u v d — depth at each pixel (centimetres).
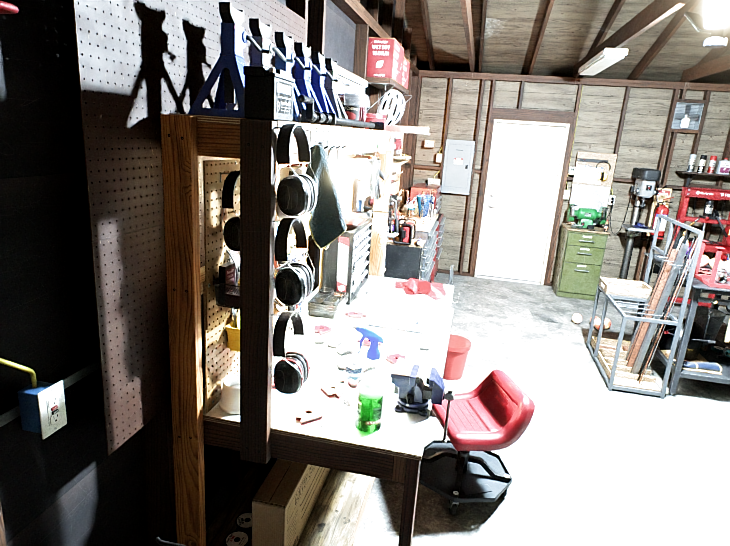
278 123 135.6
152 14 133.2
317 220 164.0
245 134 133.8
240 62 144.4
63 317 128.2
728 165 594.0
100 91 118.5
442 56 645.5
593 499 273.2
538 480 285.5
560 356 456.2
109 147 123.6
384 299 278.7
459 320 529.0
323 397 179.4
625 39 393.0
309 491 201.2
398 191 593.3
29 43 109.6
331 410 171.4
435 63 667.9
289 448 159.9
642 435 338.2
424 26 548.1
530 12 522.7
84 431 140.6
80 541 144.3
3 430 114.8
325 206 163.4
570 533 248.0
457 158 667.1
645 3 483.6
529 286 673.8
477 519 252.9
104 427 148.6
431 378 170.1
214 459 222.8
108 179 124.5
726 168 595.1
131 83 128.5
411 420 168.8
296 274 137.2
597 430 340.5
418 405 172.8
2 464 115.6
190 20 150.1
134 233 136.6
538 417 351.5
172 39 142.8
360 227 280.9
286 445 159.9
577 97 621.0
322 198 162.7
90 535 148.2
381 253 331.7
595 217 621.6
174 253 146.9
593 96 625.0
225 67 142.4
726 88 586.9
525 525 251.2
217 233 155.6
